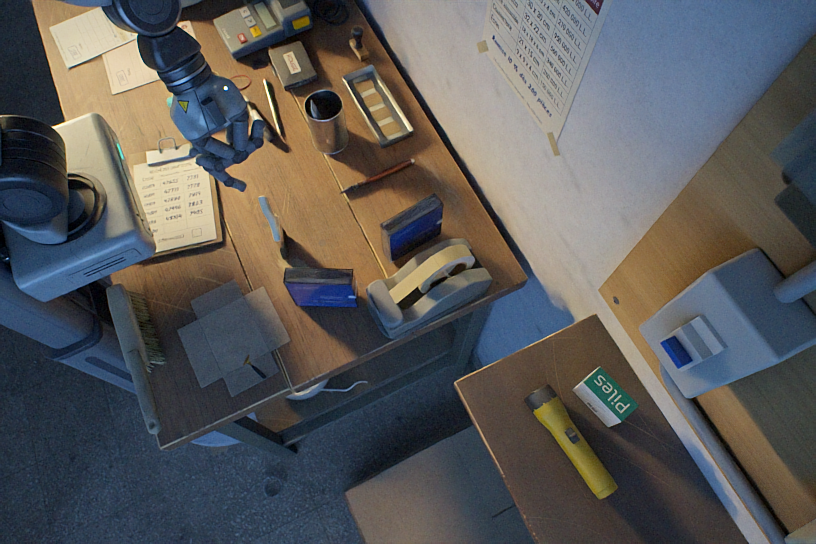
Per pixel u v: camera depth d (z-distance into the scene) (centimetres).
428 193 107.6
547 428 77.1
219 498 166.3
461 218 105.2
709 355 49.7
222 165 72.6
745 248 49.3
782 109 40.4
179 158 111.8
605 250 75.2
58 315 98.1
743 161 45.6
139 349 90.5
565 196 79.2
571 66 64.9
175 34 62.4
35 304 92.3
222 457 171.0
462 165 113.6
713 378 52.0
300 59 120.3
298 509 164.4
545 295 101.3
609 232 72.4
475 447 162.0
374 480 159.4
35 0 132.8
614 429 78.3
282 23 120.6
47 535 163.8
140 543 162.1
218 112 66.6
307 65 119.5
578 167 72.8
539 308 106.8
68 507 166.8
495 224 110.0
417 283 89.4
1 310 88.8
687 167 54.3
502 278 100.0
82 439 174.6
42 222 82.4
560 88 68.9
